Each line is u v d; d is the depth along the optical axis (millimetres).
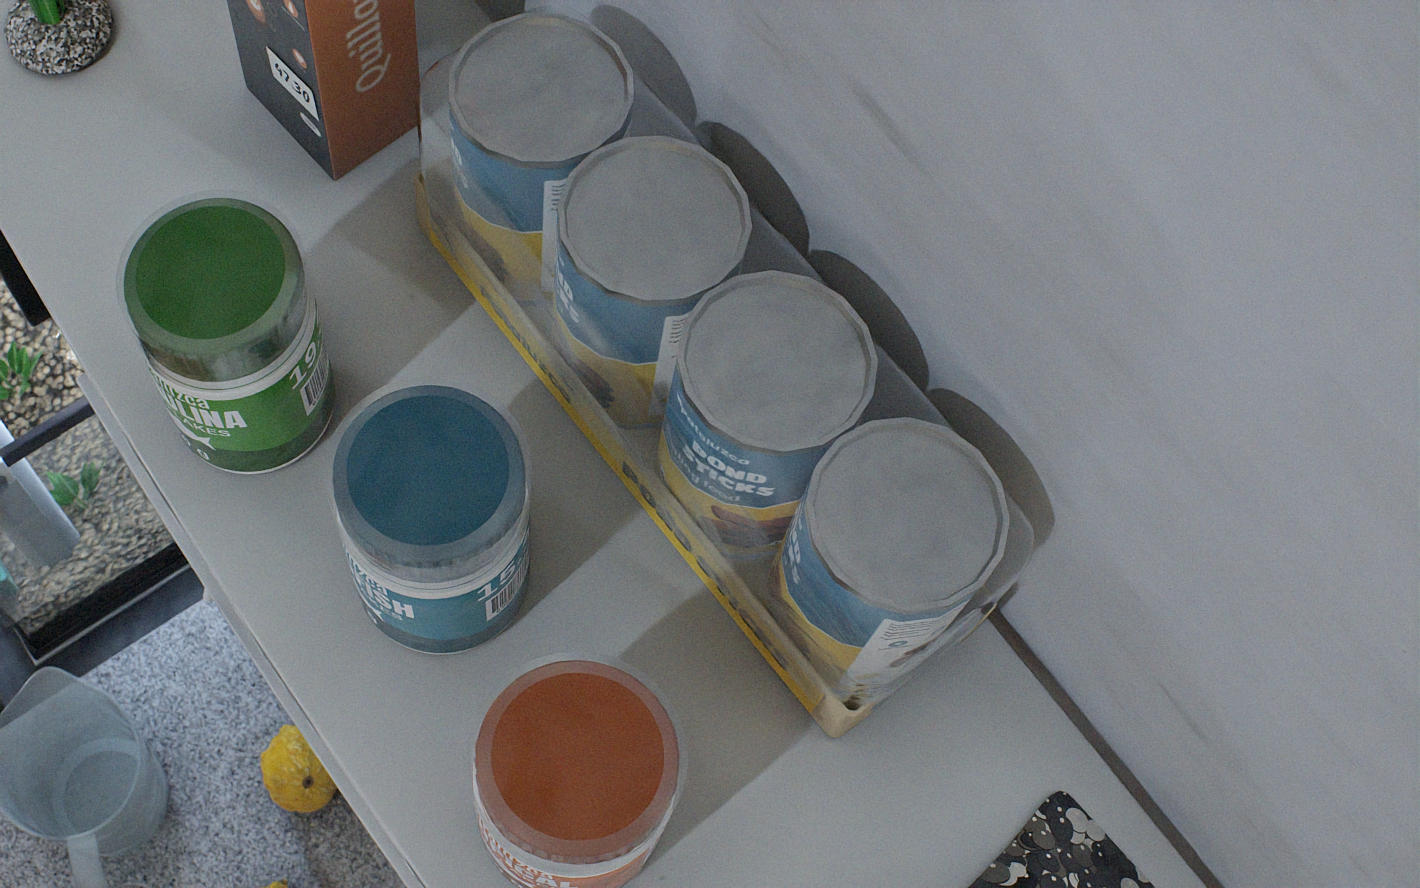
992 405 506
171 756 1246
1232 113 341
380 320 595
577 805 435
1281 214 346
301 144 619
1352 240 331
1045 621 558
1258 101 332
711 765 542
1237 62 331
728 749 545
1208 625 468
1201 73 343
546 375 579
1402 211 314
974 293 478
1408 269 321
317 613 548
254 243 493
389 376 587
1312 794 467
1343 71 306
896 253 504
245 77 621
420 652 547
